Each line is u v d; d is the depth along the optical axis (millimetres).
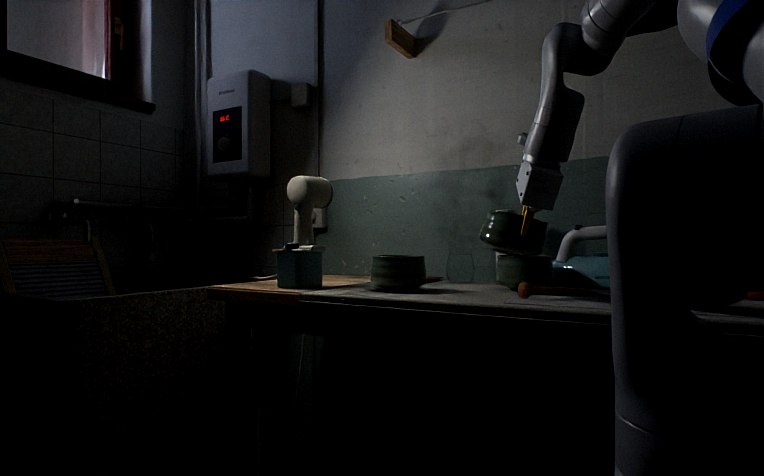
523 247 866
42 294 1362
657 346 224
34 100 1504
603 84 1180
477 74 1345
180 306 1282
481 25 1338
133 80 1918
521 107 1283
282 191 1705
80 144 1623
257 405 1586
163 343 1243
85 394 1078
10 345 1158
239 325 1169
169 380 1263
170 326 1259
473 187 1352
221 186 1877
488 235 894
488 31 1328
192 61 1962
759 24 270
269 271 1738
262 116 1683
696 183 212
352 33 1561
